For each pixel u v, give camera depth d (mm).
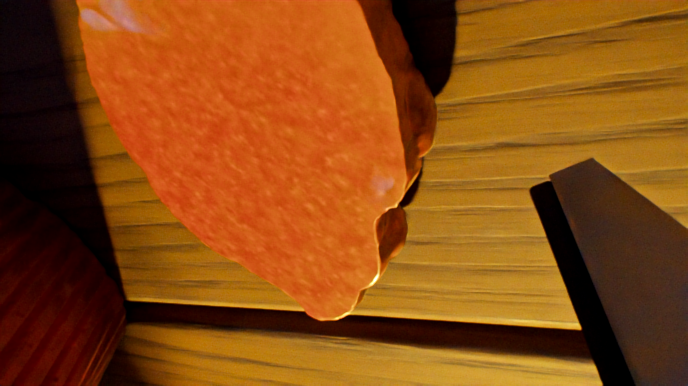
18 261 211
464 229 163
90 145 198
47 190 217
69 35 178
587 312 85
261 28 139
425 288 178
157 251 212
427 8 137
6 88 198
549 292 164
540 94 138
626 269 85
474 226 162
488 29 135
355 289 169
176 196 175
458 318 180
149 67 155
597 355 81
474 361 186
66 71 185
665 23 123
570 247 91
